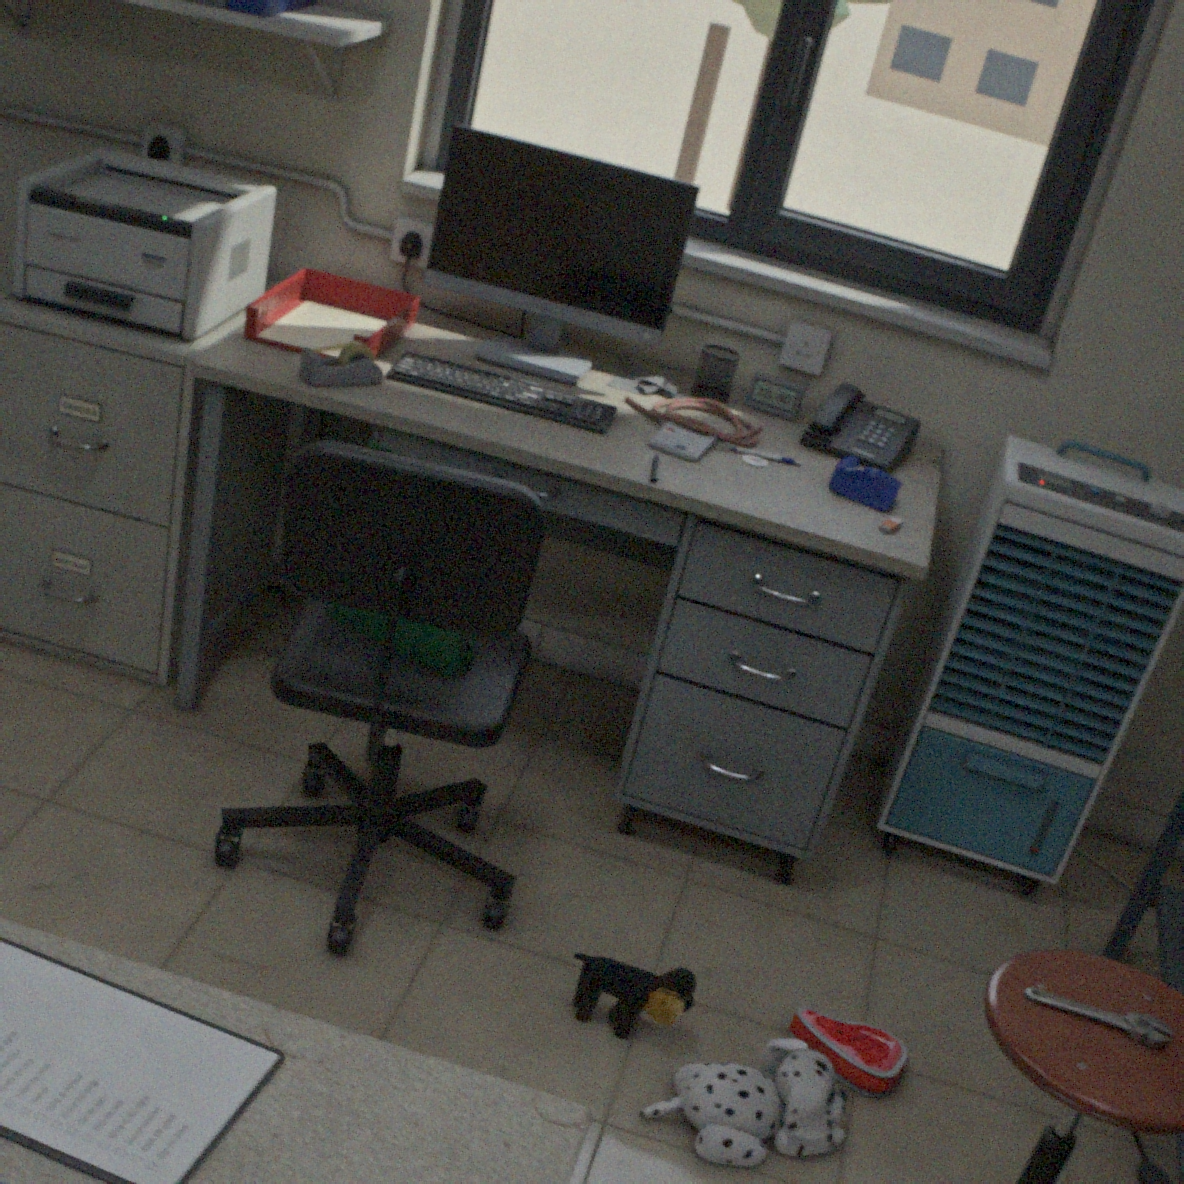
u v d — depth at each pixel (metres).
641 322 3.331
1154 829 3.922
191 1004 1.613
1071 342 3.359
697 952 3.281
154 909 3.073
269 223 3.444
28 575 3.597
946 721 3.444
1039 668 3.350
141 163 3.399
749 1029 3.126
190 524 3.491
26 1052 1.514
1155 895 3.405
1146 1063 2.260
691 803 3.434
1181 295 3.247
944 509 3.632
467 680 2.964
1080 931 3.609
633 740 3.385
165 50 3.465
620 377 3.488
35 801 3.263
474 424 3.119
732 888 3.476
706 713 3.310
